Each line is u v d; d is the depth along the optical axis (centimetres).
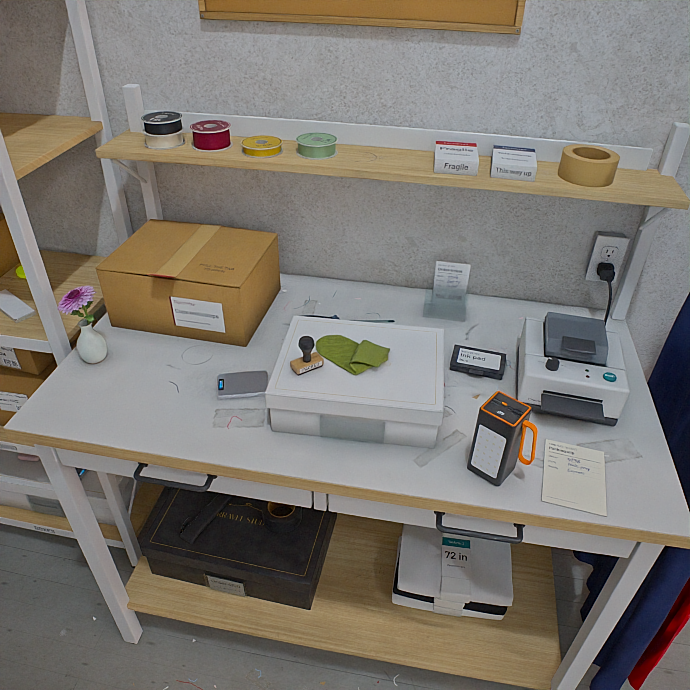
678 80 110.4
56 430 106.9
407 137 124.1
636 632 129.3
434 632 149.3
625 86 112.9
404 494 97.1
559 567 185.7
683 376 127.9
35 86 135.3
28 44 129.5
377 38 116.2
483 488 98.1
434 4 109.7
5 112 140.7
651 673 159.0
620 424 110.7
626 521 92.9
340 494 99.9
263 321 135.9
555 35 110.0
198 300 122.9
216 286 119.7
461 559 154.4
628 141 118.9
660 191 110.2
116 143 126.5
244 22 118.9
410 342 114.0
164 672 157.8
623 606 109.9
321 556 155.7
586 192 109.6
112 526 178.8
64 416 109.8
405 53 116.9
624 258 134.2
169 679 156.3
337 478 99.3
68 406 112.0
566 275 139.5
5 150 104.3
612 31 107.7
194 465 102.6
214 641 165.1
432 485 98.4
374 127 124.1
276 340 130.1
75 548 187.9
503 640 147.8
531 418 111.7
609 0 104.9
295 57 121.3
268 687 155.4
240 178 140.1
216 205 145.7
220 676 157.4
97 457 112.7
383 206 137.7
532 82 115.8
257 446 104.8
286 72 123.4
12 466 179.2
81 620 168.8
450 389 118.0
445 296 139.9
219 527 157.6
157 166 142.2
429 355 110.8
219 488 111.2
